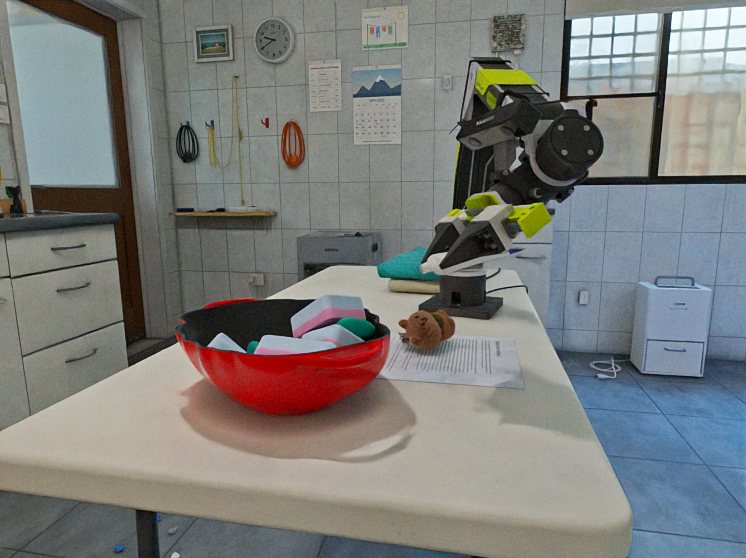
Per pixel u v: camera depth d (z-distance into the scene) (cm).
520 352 71.5
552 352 71.4
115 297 211.0
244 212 311.5
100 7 277.6
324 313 55.8
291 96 304.6
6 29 211.2
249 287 333.5
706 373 260.3
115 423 50.1
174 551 132.8
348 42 292.0
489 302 97.5
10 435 47.7
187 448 45.1
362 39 289.7
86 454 44.1
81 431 48.4
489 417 50.9
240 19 302.6
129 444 45.9
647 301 252.9
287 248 322.9
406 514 36.8
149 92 303.6
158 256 320.7
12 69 214.5
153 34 307.6
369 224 309.0
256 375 45.8
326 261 271.1
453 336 79.5
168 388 59.1
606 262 284.7
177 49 314.0
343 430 48.3
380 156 300.1
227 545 135.0
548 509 36.1
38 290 173.7
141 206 316.7
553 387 58.6
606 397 230.7
